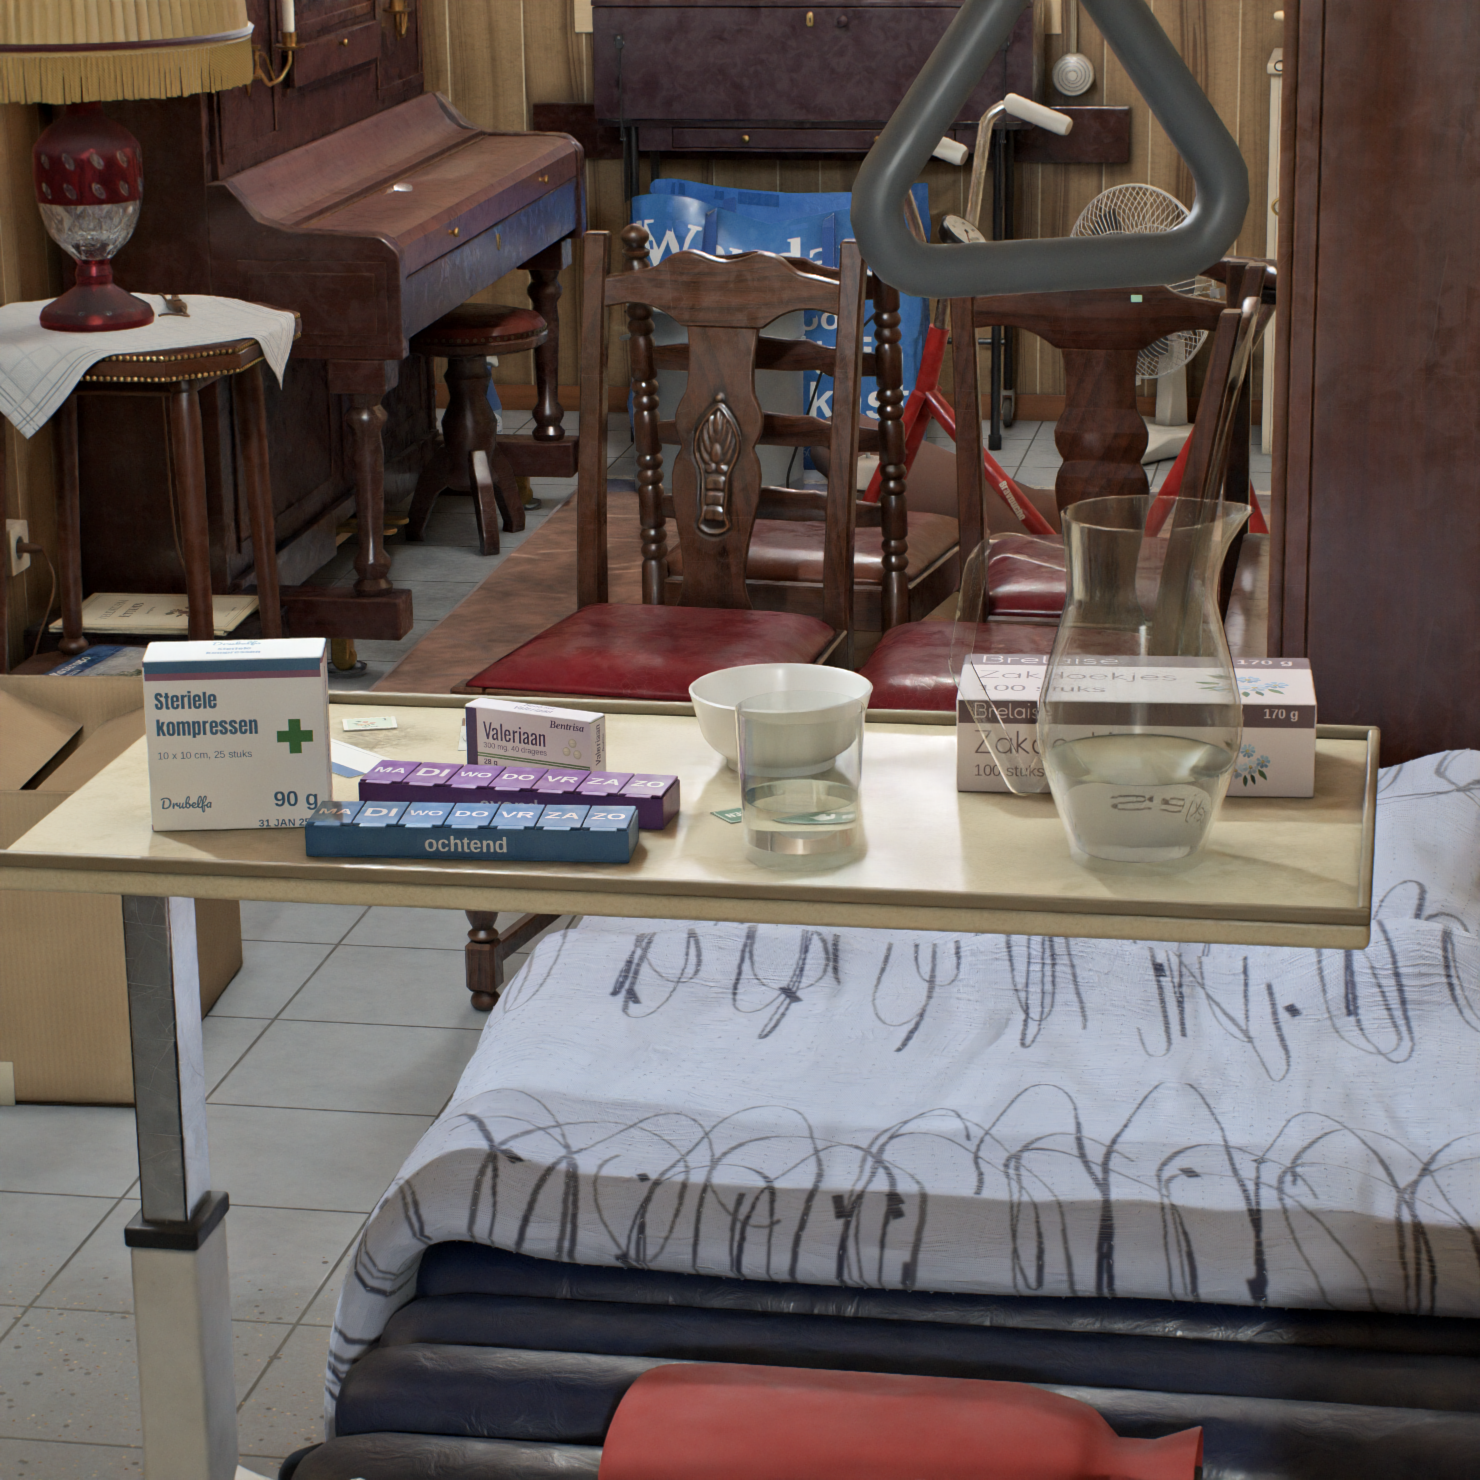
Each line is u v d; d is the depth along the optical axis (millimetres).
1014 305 4879
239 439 6600
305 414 7011
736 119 8319
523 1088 2597
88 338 5685
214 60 5579
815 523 5494
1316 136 3312
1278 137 8136
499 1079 2624
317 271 6367
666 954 2848
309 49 6815
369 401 6438
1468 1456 2174
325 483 7137
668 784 2306
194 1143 2483
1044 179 8592
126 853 2259
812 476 8175
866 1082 2640
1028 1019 2749
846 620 5034
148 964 2429
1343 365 3364
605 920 2964
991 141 8274
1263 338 8603
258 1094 4653
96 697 5026
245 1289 4090
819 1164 2496
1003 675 2392
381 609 6518
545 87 8741
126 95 5487
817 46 8241
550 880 2181
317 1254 4178
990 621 5092
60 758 5054
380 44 7281
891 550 5205
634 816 2250
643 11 8288
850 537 5016
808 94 8274
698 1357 2347
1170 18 8441
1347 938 2108
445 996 4988
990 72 8189
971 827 2286
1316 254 3342
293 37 6635
